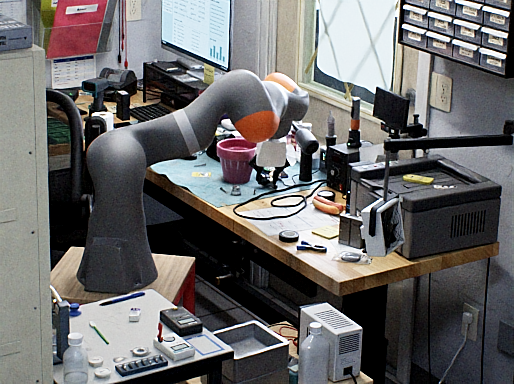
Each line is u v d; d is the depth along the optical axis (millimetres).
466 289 4257
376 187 3789
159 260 3889
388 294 4682
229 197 4124
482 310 4204
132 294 3378
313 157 4448
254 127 3644
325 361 3325
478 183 3761
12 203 2728
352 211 3905
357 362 3412
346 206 3954
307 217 3978
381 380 4013
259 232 3845
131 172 3569
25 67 2655
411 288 4481
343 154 4148
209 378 3146
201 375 3110
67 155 4460
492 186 3741
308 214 4003
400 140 3337
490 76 4002
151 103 5164
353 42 4629
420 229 3649
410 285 4484
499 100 3984
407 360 4565
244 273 5486
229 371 3224
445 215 3679
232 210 4018
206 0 4775
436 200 3646
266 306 4841
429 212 3646
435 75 4217
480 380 4267
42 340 2868
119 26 5383
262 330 3369
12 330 2817
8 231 2742
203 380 3343
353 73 4653
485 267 4159
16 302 2803
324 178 4331
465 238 3743
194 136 3622
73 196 4427
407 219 3638
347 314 3937
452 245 3726
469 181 3848
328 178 4235
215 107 3640
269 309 4825
